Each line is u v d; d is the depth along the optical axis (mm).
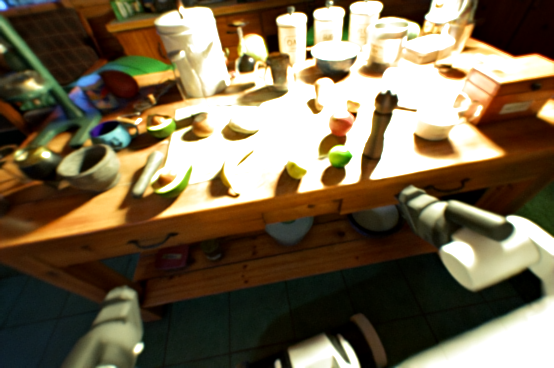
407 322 1121
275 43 2644
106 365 325
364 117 728
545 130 614
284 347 1103
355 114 743
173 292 1109
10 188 669
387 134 665
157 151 662
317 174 590
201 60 826
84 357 292
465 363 60
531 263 337
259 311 1214
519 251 329
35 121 2050
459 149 599
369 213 1279
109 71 882
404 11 2617
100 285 871
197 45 791
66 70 2271
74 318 1281
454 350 1036
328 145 657
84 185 567
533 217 1401
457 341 1055
